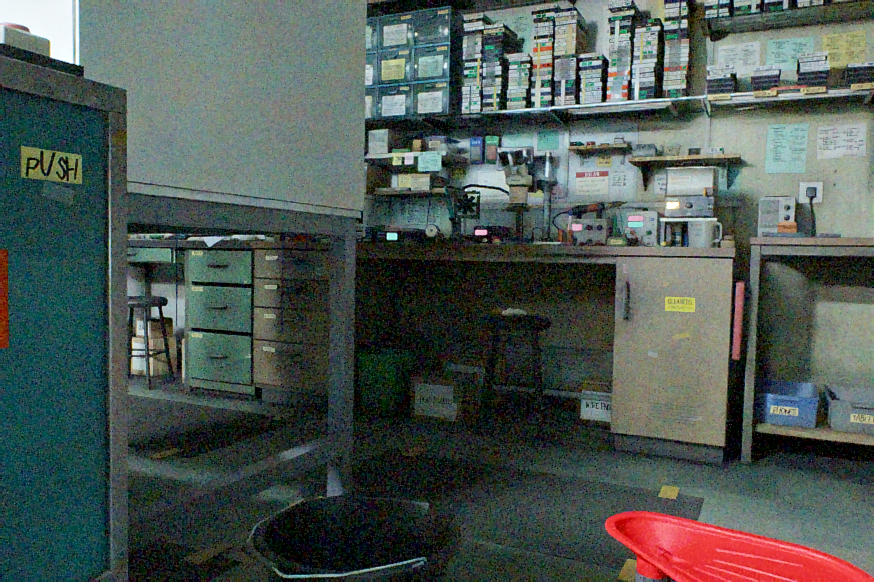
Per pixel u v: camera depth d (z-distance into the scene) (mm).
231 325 3358
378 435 2754
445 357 3299
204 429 2774
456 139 3501
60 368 766
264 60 1489
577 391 3012
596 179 3206
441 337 3524
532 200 3343
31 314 734
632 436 2601
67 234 767
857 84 2492
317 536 1252
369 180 3454
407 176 3627
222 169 1389
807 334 2860
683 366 2461
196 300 3449
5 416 713
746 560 774
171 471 2252
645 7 3082
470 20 3230
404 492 2093
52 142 747
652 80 2859
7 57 693
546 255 2685
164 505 1337
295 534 1219
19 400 726
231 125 1407
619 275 2545
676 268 2458
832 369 2826
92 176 792
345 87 1774
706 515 1965
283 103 1553
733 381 2756
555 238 2838
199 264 3431
